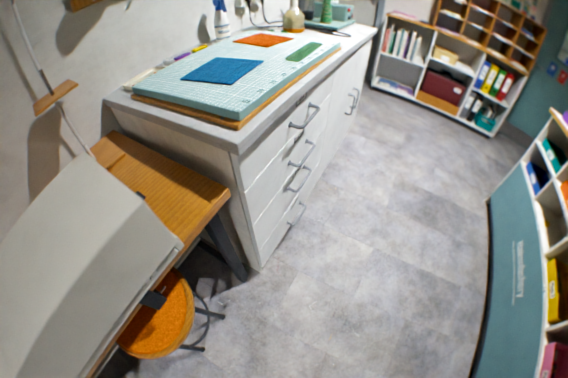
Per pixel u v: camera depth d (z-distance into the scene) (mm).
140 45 596
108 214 240
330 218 1272
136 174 508
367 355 812
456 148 1675
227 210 670
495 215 1089
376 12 1816
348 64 887
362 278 1049
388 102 2102
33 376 112
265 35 727
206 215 439
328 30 923
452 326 832
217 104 406
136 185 486
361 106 2024
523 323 492
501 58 1161
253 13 982
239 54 594
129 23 512
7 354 98
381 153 1607
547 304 413
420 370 725
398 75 2193
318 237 1201
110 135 627
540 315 417
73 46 394
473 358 694
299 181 932
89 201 253
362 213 1287
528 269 616
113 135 625
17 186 388
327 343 864
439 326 846
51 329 153
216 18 724
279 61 543
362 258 1116
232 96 423
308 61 544
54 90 366
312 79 552
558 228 607
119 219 236
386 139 1713
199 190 473
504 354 497
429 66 1902
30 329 133
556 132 641
